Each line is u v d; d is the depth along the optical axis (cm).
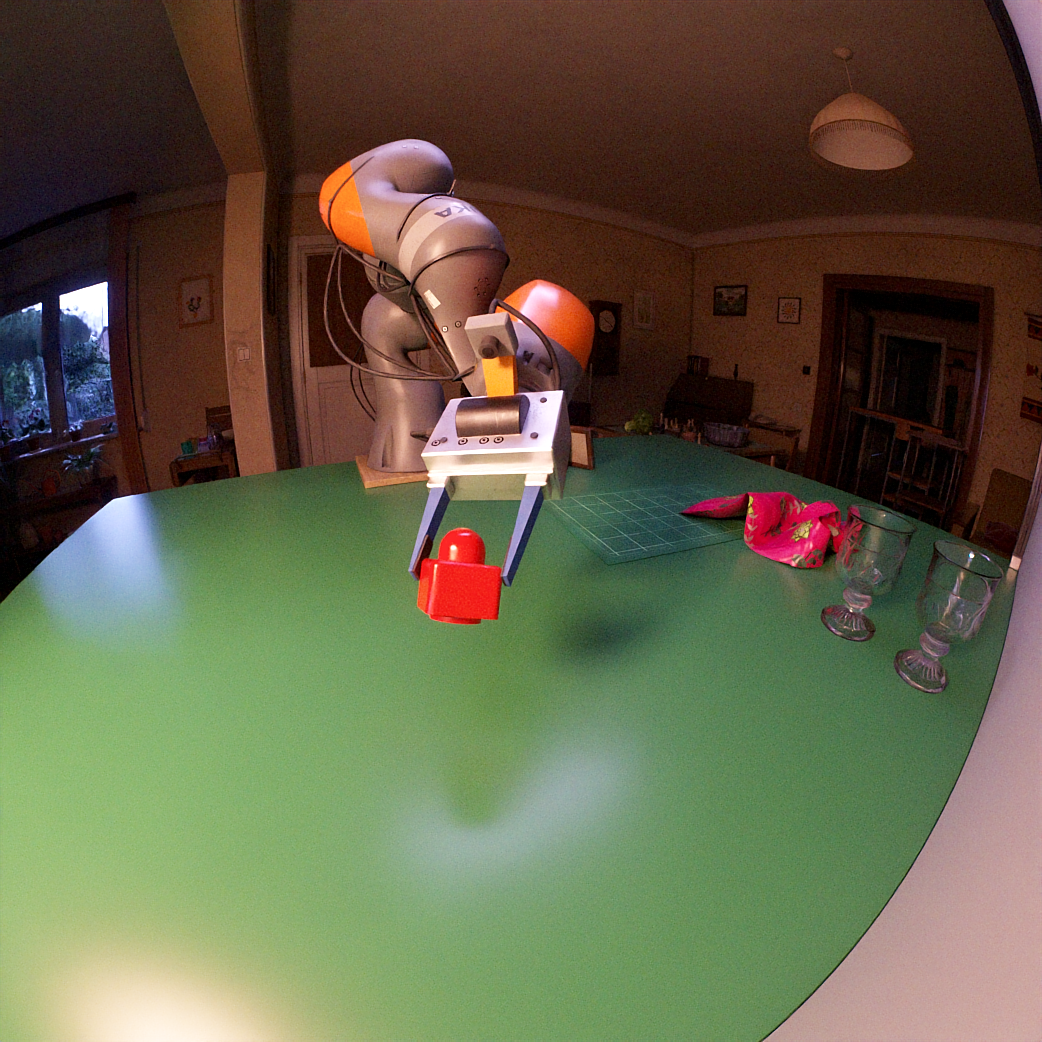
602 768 28.5
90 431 242.5
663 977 13.8
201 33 48.2
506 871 20.9
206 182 207.6
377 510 78.6
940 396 379.2
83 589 45.0
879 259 239.2
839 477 363.9
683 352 465.9
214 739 27.6
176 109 110.2
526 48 125.1
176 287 235.4
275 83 122.2
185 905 14.2
